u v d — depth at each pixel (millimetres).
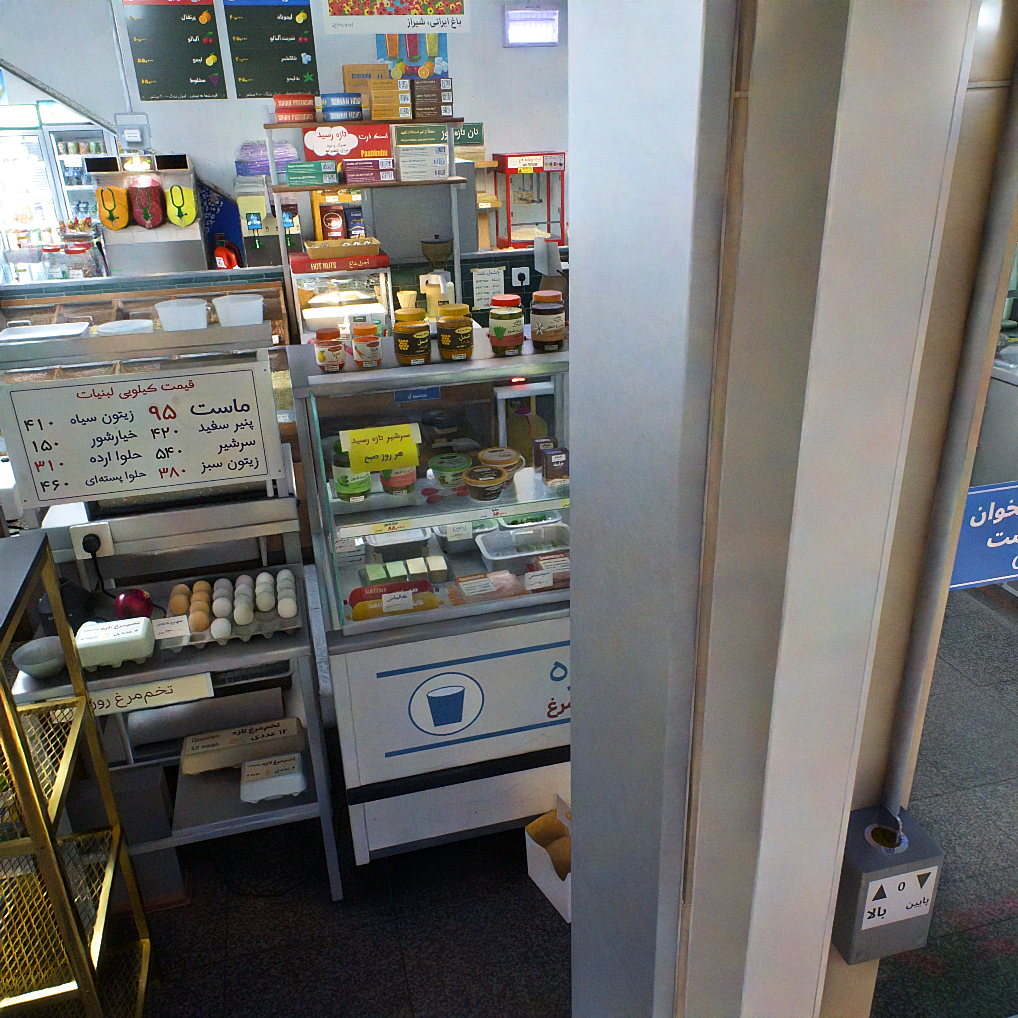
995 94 527
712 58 488
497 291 4330
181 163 5546
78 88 5893
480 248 6578
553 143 6776
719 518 592
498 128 6636
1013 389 3194
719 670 643
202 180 6255
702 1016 792
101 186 5846
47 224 8801
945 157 439
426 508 2708
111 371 3687
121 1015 1853
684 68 506
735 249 524
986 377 604
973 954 2073
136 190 5511
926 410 603
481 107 6550
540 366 2165
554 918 2196
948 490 616
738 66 488
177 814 2117
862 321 462
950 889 2242
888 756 726
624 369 654
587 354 729
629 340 637
